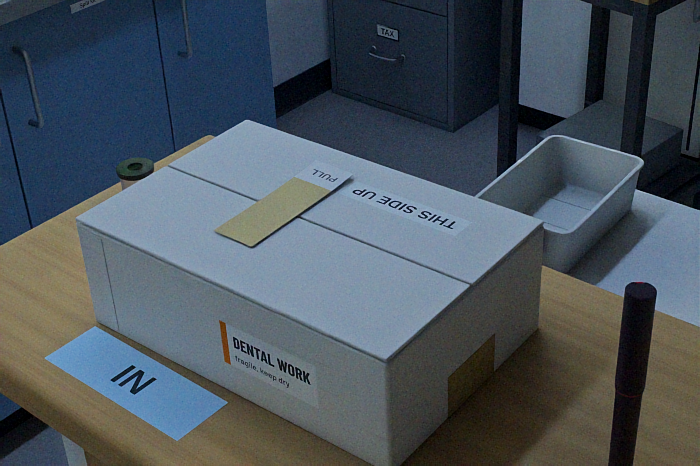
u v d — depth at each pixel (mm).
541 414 635
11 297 753
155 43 2195
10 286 764
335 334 577
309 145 748
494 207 673
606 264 1171
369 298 602
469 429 628
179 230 667
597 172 1270
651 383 653
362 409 590
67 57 2043
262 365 629
